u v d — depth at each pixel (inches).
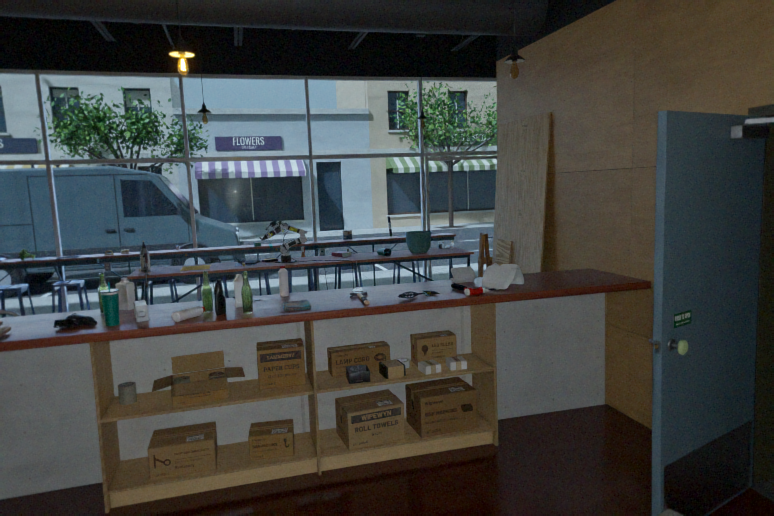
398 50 335.58
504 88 236.63
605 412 178.04
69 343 123.91
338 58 327.26
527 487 136.32
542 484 137.44
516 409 176.01
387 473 145.17
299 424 158.87
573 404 181.05
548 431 165.93
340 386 145.49
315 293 161.18
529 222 217.08
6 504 139.74
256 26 186.22
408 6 189.99
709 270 115.33
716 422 121.85
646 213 160.32
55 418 142.81
